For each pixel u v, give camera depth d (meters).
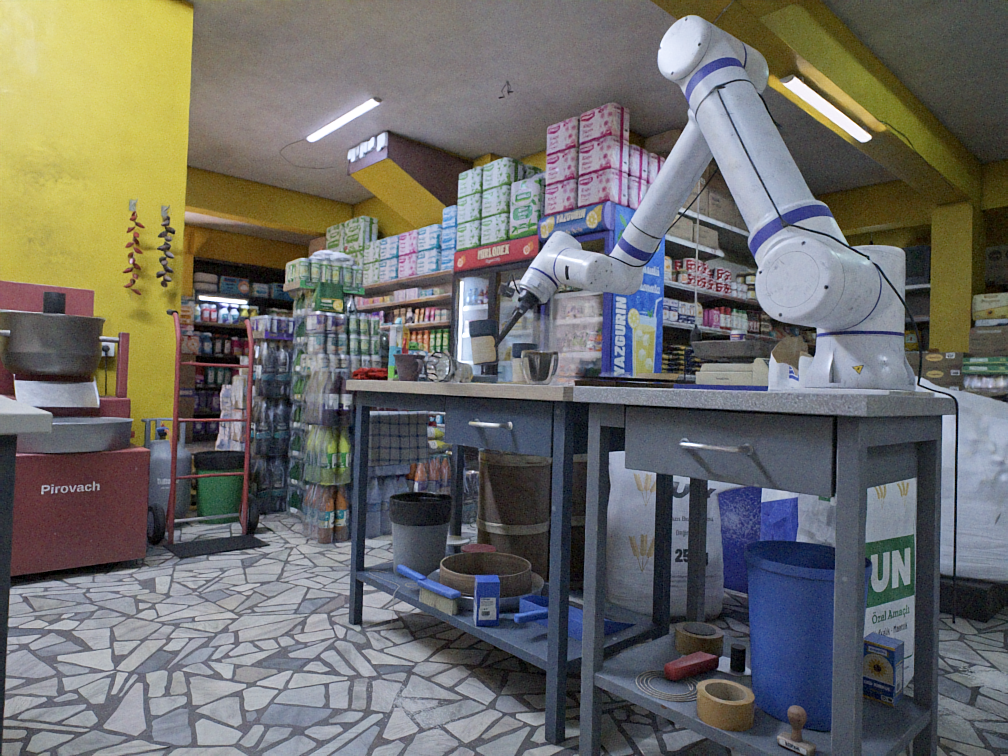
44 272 3.316
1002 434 2.506
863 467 1.030
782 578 1.208
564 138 4.824
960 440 2.511
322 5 3.774
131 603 2.305
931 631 1.293
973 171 5.748
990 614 2.420
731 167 1.321
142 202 3.615
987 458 2.462
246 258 8.604
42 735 1.450
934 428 1.283
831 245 1.164
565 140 4.817
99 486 2.622
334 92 4.906
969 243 5.734
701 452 1.225
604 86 4.670
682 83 1.440
